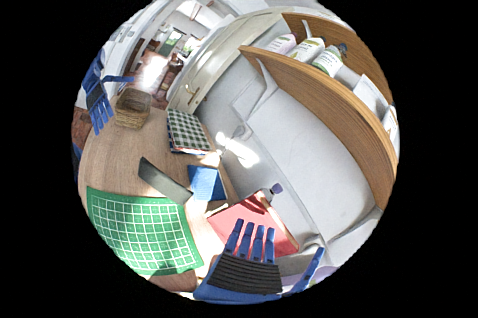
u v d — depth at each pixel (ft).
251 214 0.719
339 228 0.642
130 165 0.774
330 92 0.519
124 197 0.549
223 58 1.819
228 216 0.829
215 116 2.448
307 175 1.106
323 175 0.982
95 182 0.370
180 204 0.884
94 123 0.393
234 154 1.881
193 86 2.607
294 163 1.239
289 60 0.695
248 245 0.391
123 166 0.705
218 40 2.660
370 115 0.297
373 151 0.352
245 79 2.070
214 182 1.416
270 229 0.505
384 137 0.214
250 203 0.731
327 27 0.483
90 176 0.340
